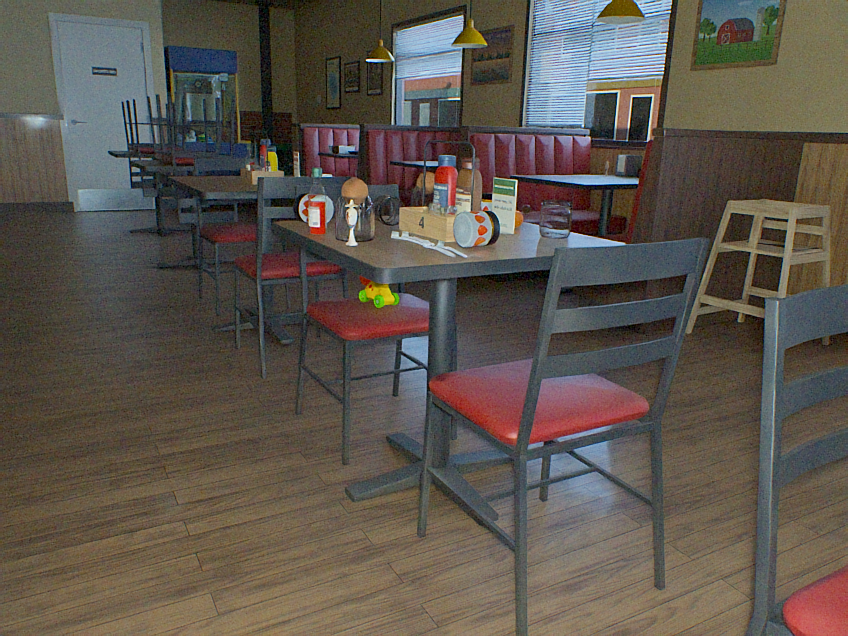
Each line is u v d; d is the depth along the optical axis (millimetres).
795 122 3951
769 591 900
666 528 1839
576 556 1705
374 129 6526
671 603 1543
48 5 7214
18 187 7498
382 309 2198
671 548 1750
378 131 6458
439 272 1439
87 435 2279
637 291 3627
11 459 2103
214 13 10499
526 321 3827
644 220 3532
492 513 1836
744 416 2601
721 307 3535
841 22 3669
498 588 1576
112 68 7645
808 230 3489
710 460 2236
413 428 2408
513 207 1860
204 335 3396
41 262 5009
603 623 1473
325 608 1493
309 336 3432
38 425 2342
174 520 1807
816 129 3849
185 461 2124
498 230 1650
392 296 2230
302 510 1872
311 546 1713
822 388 952
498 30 6297
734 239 3818
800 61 3887
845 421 2583
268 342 3317
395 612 1487
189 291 4277
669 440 2375
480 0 6534
